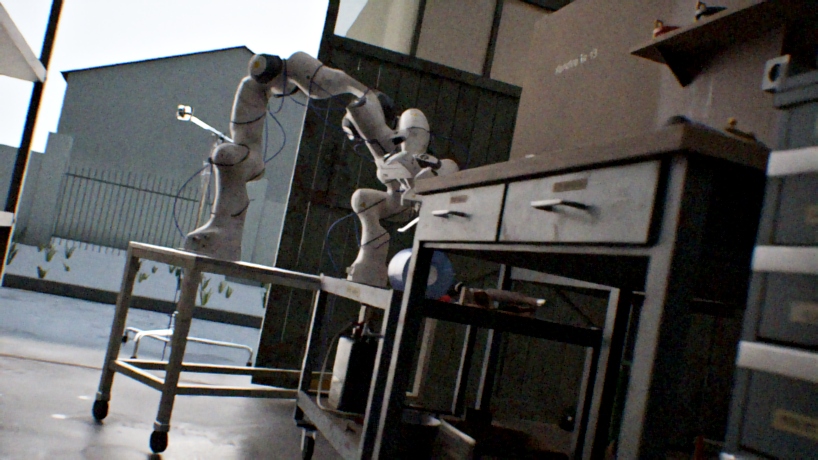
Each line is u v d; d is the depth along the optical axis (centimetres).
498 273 416.3
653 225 96.9
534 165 127.7
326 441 297.2
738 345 472.3
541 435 266.8
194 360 440.0
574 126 257.3
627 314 198.1
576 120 256.8
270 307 377.9
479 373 412.8
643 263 110.8
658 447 92.0
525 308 225.3
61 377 321.2
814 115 80.2
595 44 255.0
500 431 230.4
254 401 350.7
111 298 674.8
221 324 684.3
